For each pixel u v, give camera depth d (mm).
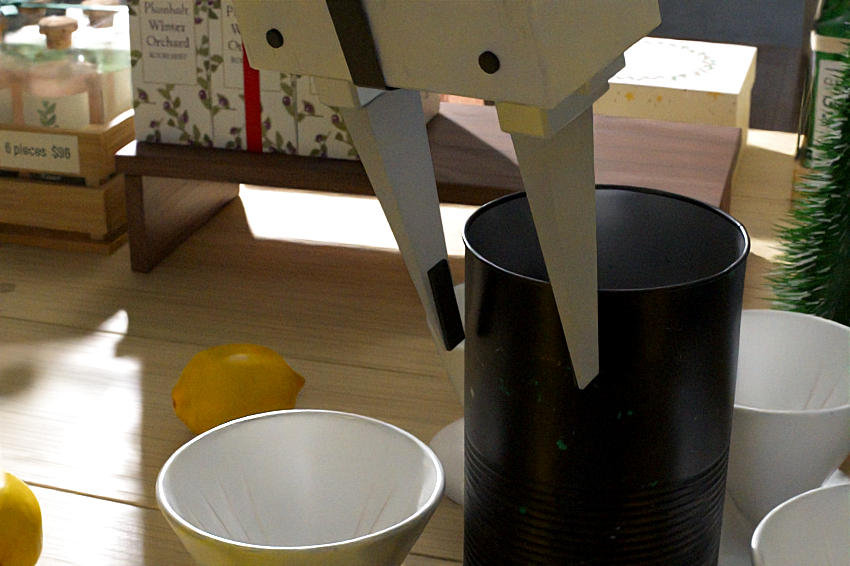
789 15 5222
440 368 868
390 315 937
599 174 925
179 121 978
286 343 900
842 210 742
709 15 5192
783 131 3915
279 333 913
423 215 488
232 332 914
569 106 413
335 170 934
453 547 693
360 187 929
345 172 930
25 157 1020
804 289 772
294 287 979
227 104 962
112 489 740
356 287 978
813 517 575
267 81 947
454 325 508
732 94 1101
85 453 774
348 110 463
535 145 419
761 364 742
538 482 505
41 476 750
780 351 739
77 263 1018
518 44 380
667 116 1123
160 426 802
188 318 934
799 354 735
